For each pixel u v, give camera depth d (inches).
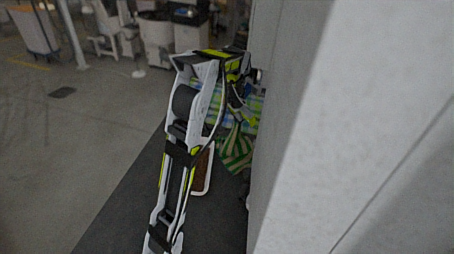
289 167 8.13
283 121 8.83
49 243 50.06
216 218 22.75
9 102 91.31
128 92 109.54
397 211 8.02
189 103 12.27
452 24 4.64
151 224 14.53
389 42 5.11
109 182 65.26
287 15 12.06
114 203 22.77
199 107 12.49
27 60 125.42
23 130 78.83
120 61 140.11
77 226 53.85
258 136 19.96
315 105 6.47
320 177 8.02
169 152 13.99
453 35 4.74
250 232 15.27
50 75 114.27
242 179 27.45
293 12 10.17
